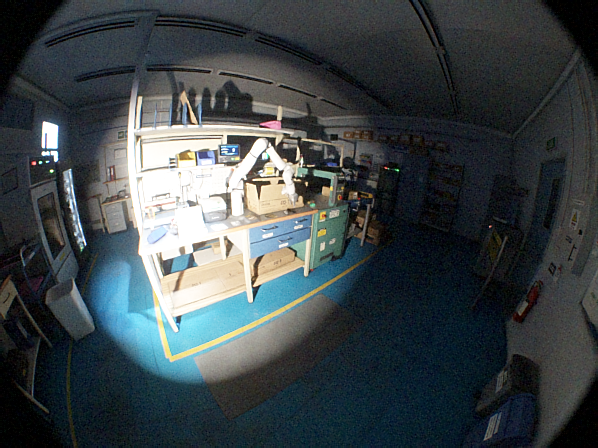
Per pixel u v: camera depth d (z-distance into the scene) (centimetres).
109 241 232.8
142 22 60.1
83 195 213.4
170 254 180.0
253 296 183.3
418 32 101.2
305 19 119.4
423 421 61.3
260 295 186.0
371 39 141.8
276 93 398.4
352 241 326.4
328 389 96.9
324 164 305.8
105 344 78.9
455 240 359.4
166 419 52.4
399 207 475.0
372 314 167.5
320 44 171.9
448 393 75.3
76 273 120.1
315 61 217.7
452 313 156.4
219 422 64.3
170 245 101.9
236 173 143.5
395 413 73.2
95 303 110.5
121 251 214.2
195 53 164.9
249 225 141.1
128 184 305.6
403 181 450.3
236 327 142.9
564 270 43.2
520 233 152.5
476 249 315.7
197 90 320.0
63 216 101.9
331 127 625.1
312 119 617.6
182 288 152.1
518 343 73.1
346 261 262.3
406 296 191.2
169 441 38.7
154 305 142.4
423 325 147.6
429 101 286.1
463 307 161.9
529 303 79.1
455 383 81.1
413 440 50.1
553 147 64.5
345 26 125.6
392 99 341.4
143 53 75.3
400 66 189.4
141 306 135.2
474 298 173.0
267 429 66.5
